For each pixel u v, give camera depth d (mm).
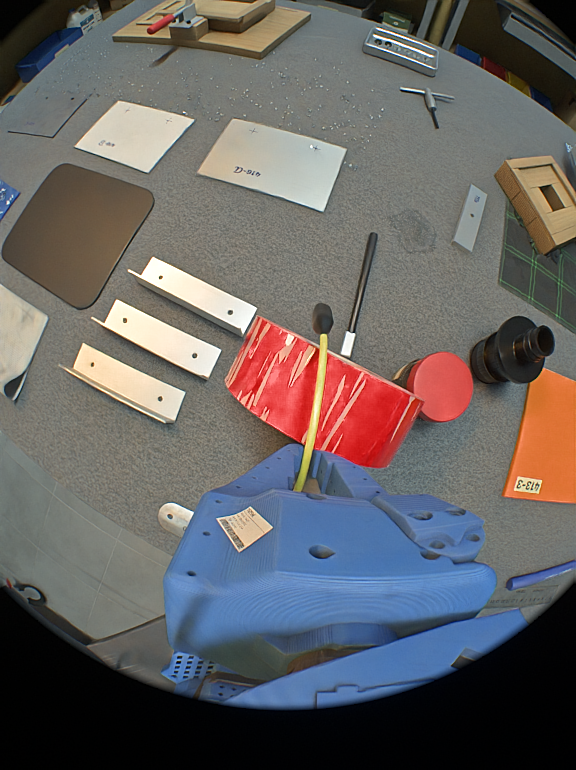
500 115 451
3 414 286
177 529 270
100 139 389
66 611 818
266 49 441
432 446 302
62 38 1411
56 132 396
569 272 367
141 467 286
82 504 992
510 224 379
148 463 287
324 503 67
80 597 857
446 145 412
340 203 371
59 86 437
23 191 367
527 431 302
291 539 53
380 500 76
